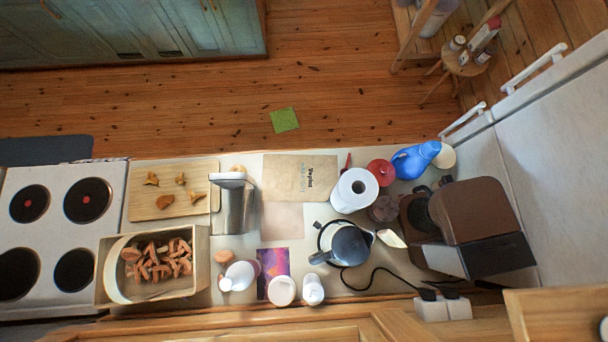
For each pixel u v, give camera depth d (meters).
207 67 2.145
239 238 0.889
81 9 1.553
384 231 0.773
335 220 0.886
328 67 2.147
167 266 0.812
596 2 1.098
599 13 1.090
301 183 0.942
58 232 0.901
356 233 0.680
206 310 0.790
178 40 1.841
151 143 1.951
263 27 1.935
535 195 0.635
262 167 0.960
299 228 0.895
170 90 2.082
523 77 0.688
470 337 0.500
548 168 0.597
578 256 0.544
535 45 1.386
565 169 0.559
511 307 0.301
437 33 1.952
